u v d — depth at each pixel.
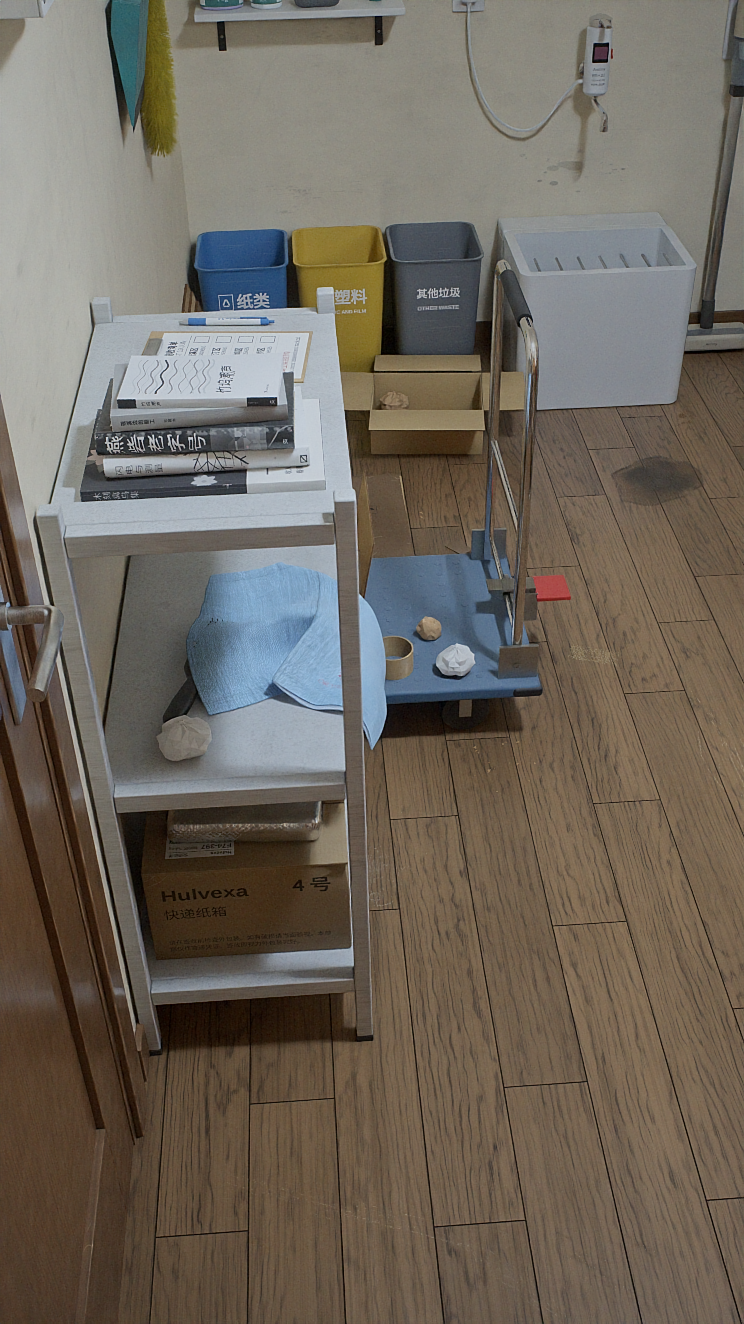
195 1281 1.768
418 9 3.516
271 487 1.541
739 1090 1.985
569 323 3.595
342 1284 1.761
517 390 3.565
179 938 1.984
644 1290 1.747
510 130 3.722
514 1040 2.064
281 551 2.181
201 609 2.048
